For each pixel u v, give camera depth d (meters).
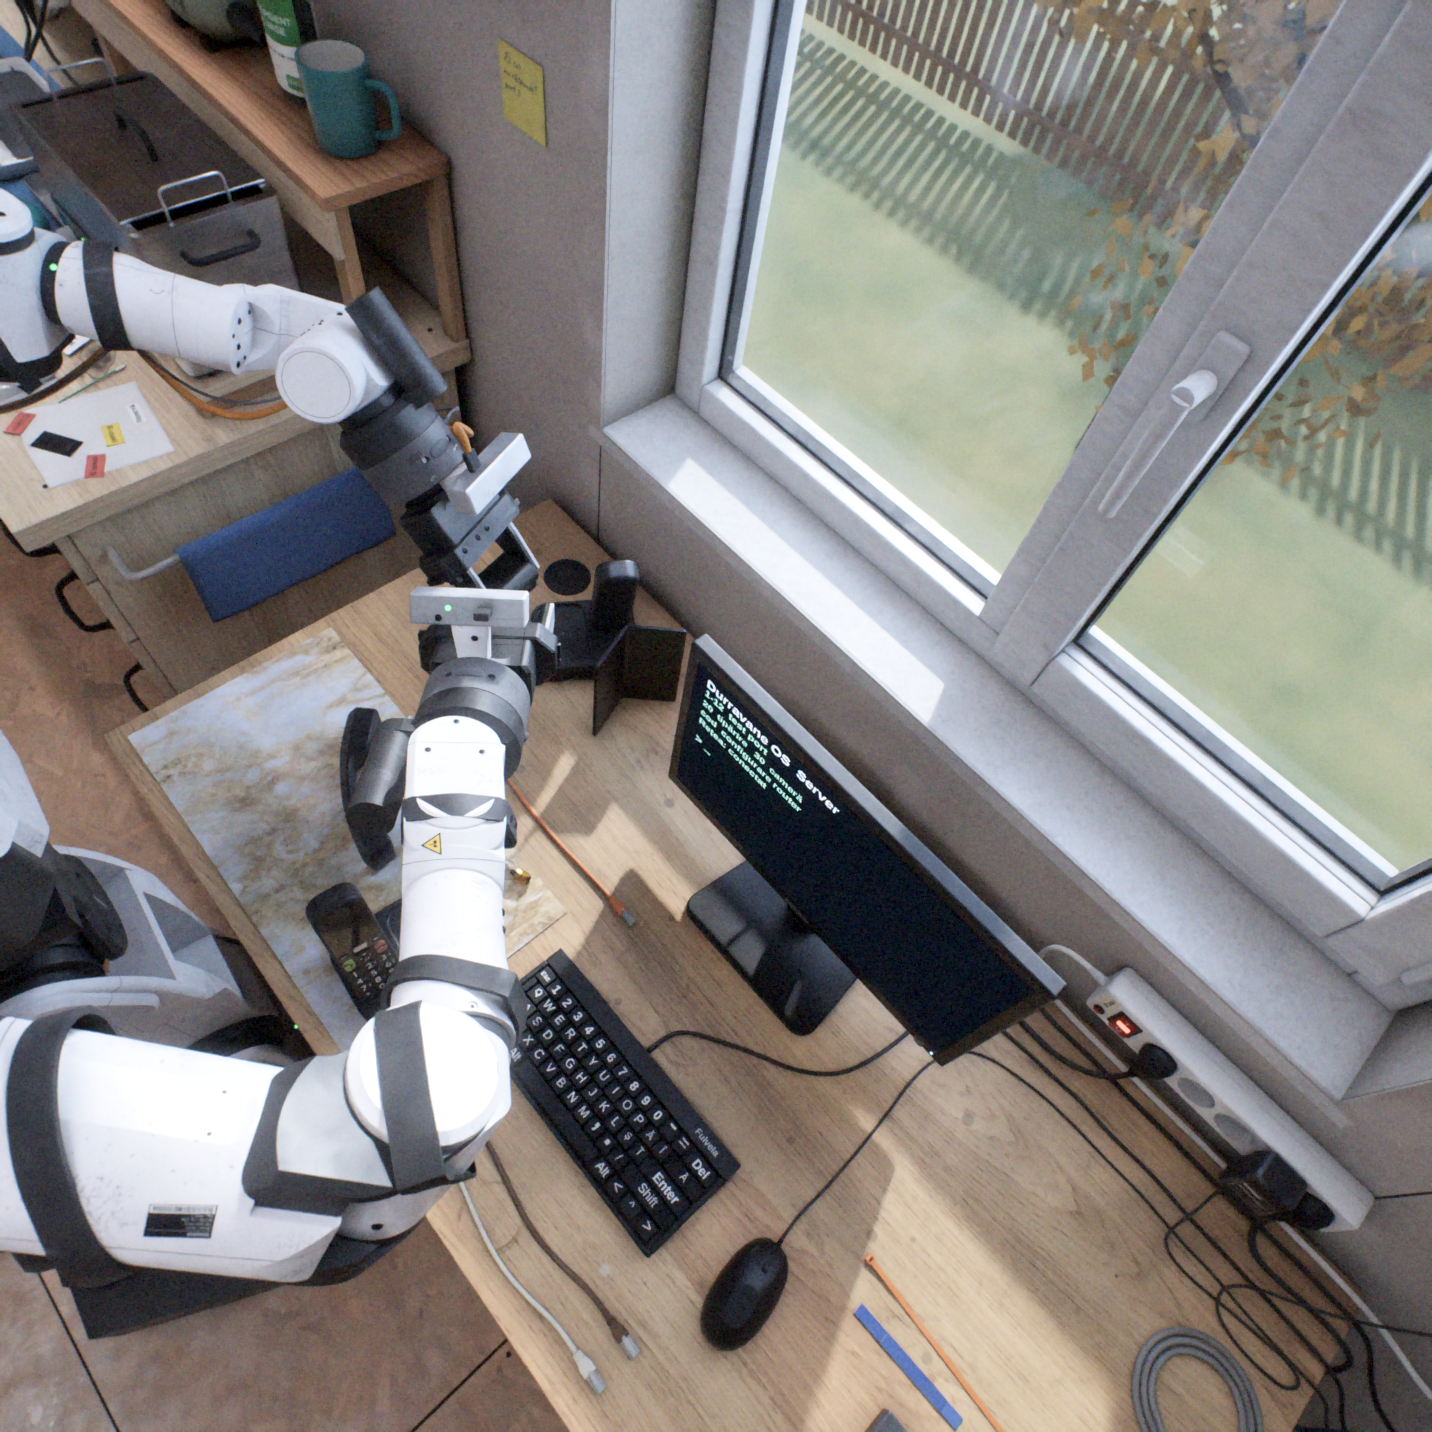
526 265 1.142
